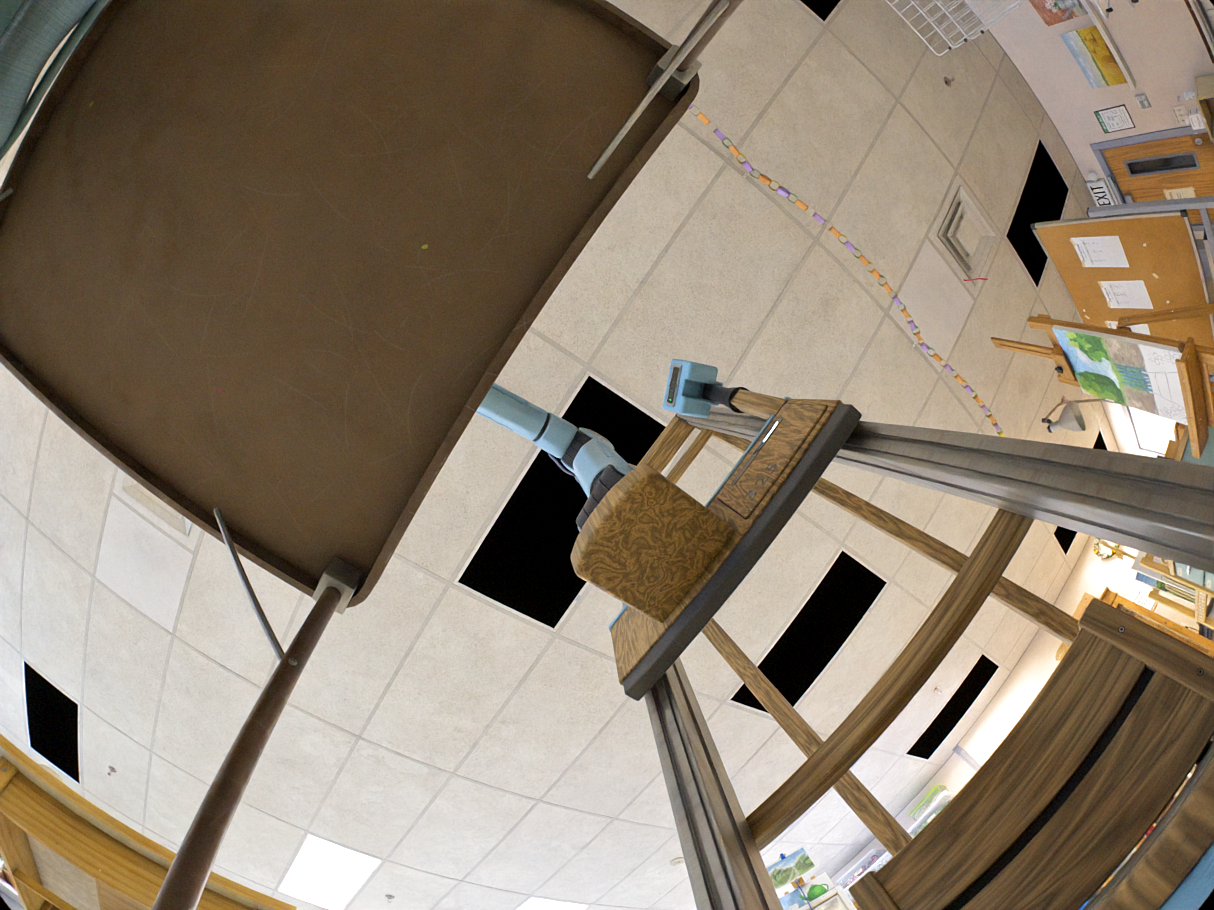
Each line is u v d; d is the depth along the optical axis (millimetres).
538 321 2062
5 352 343
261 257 430
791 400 721
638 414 2245
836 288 2319
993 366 2690
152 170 369
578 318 2093
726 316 2231
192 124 370
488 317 499
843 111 2116
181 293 414
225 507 475
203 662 2027
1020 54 2150
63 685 1813
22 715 1737
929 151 2269
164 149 367
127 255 384
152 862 604
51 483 1633
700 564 610
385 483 513
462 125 447
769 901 267
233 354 445
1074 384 1609
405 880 2647
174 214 391
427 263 473
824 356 2384
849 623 2841
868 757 3307
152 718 2007
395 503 519
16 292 341
